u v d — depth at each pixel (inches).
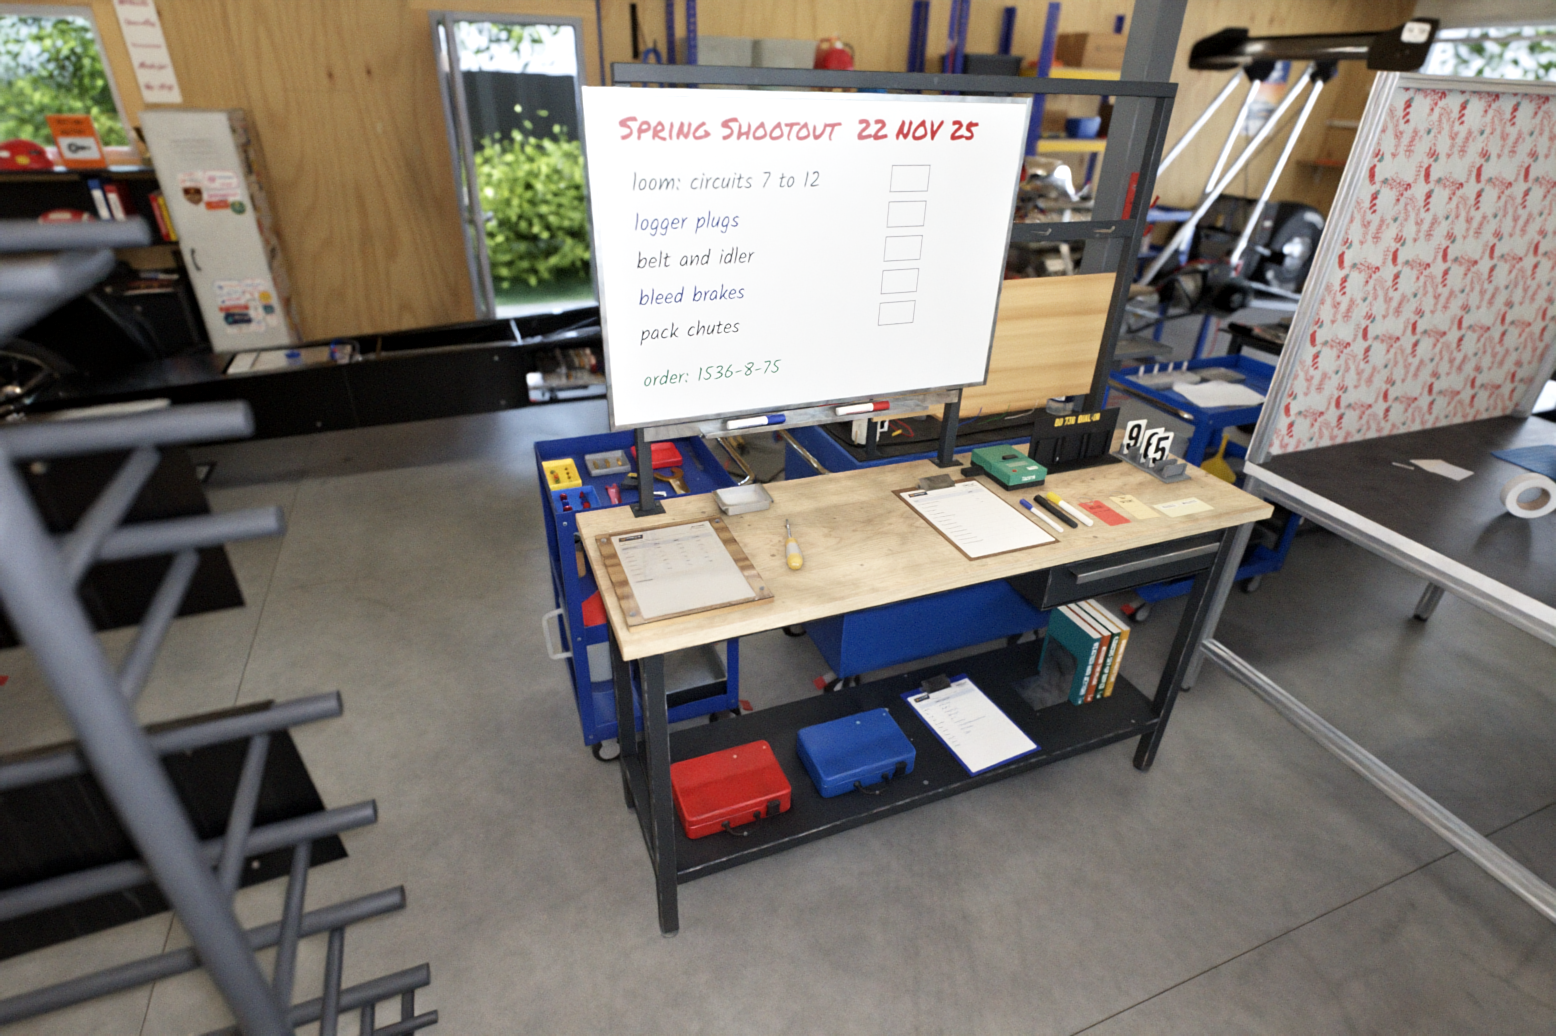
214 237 171.10
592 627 78.47
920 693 88.19
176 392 129.42
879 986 68.01
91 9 161.35
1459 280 86.55
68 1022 63.57
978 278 69.63
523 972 68.30
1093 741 82.76
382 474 152.39
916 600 92.92
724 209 58.61
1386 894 76.94
